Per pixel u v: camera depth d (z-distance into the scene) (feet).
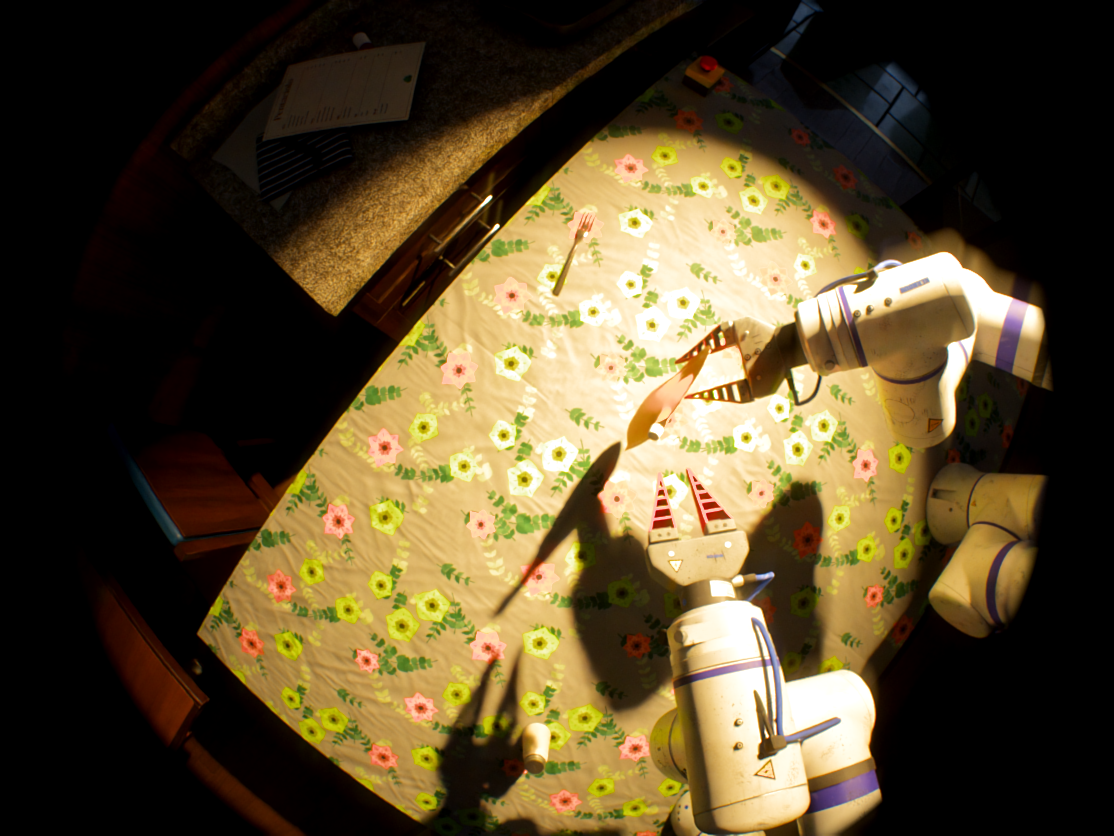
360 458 2.583
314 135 2.256
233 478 3.363
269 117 2.311
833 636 2.493
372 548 2.551
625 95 3.229
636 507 2.556
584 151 2.690
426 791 2.447
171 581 4.587
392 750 2.469
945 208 3.759
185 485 2.621
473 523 2.557
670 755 1.136
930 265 1.107
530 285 2.636
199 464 3.004
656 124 2.702
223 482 3.158
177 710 2.585
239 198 2.275
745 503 2.552
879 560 2.519
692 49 3.404
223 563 3.553
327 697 2.493
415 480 2.574
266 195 2.221
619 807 2.432
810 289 2.627
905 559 2.516
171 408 3.879
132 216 2.176
